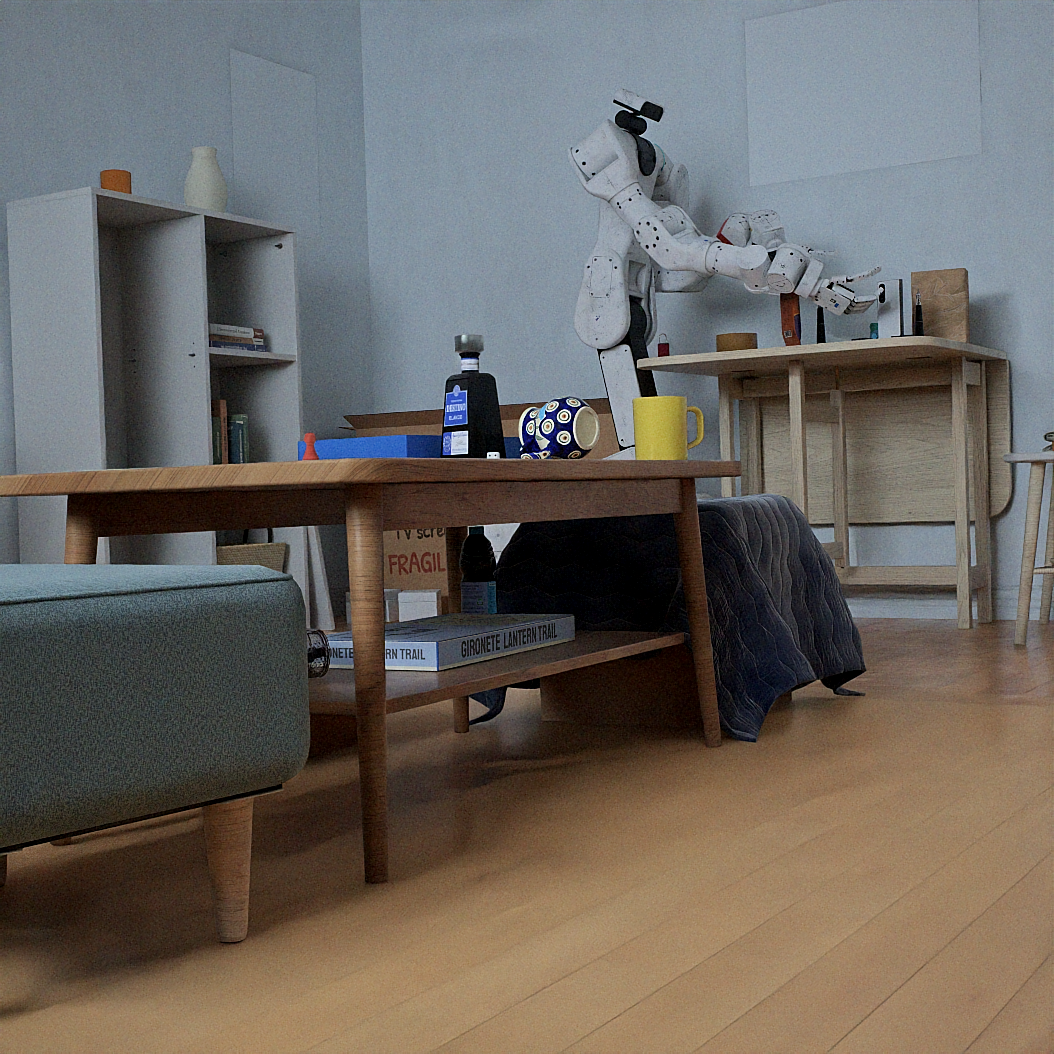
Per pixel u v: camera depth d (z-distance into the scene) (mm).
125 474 1650
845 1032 1102
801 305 4610
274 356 4512
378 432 5115
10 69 4136
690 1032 1110
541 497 1923
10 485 1738
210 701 1284
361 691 1580
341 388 5312
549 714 2647
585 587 2571
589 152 3934
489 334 5198
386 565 5116
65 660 1172
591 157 3936
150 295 4364
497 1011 1169
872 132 4477
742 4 4678
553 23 5027
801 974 1236
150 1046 1119
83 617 1190
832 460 4249
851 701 2778
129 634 1220
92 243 3927
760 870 1575
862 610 4526
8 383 4113
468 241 5230
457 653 1930
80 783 1182
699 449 4802
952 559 4396
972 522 4363
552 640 2172
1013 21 4258
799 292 3726
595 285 4117
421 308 5342
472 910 1456
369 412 5443
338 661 1954
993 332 4314
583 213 4992
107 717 1202
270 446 4660
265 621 1333
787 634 2467
